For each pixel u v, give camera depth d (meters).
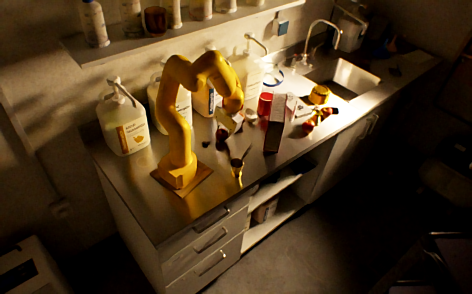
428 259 0.959
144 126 1.350
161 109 1.167
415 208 2.344
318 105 1.686
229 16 1.335
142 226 1.146
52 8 1.050
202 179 1.301
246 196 1.418
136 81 1.433
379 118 2.058
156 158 1.383
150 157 1.385
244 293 1.870
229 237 1.571
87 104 1.343
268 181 1.806
